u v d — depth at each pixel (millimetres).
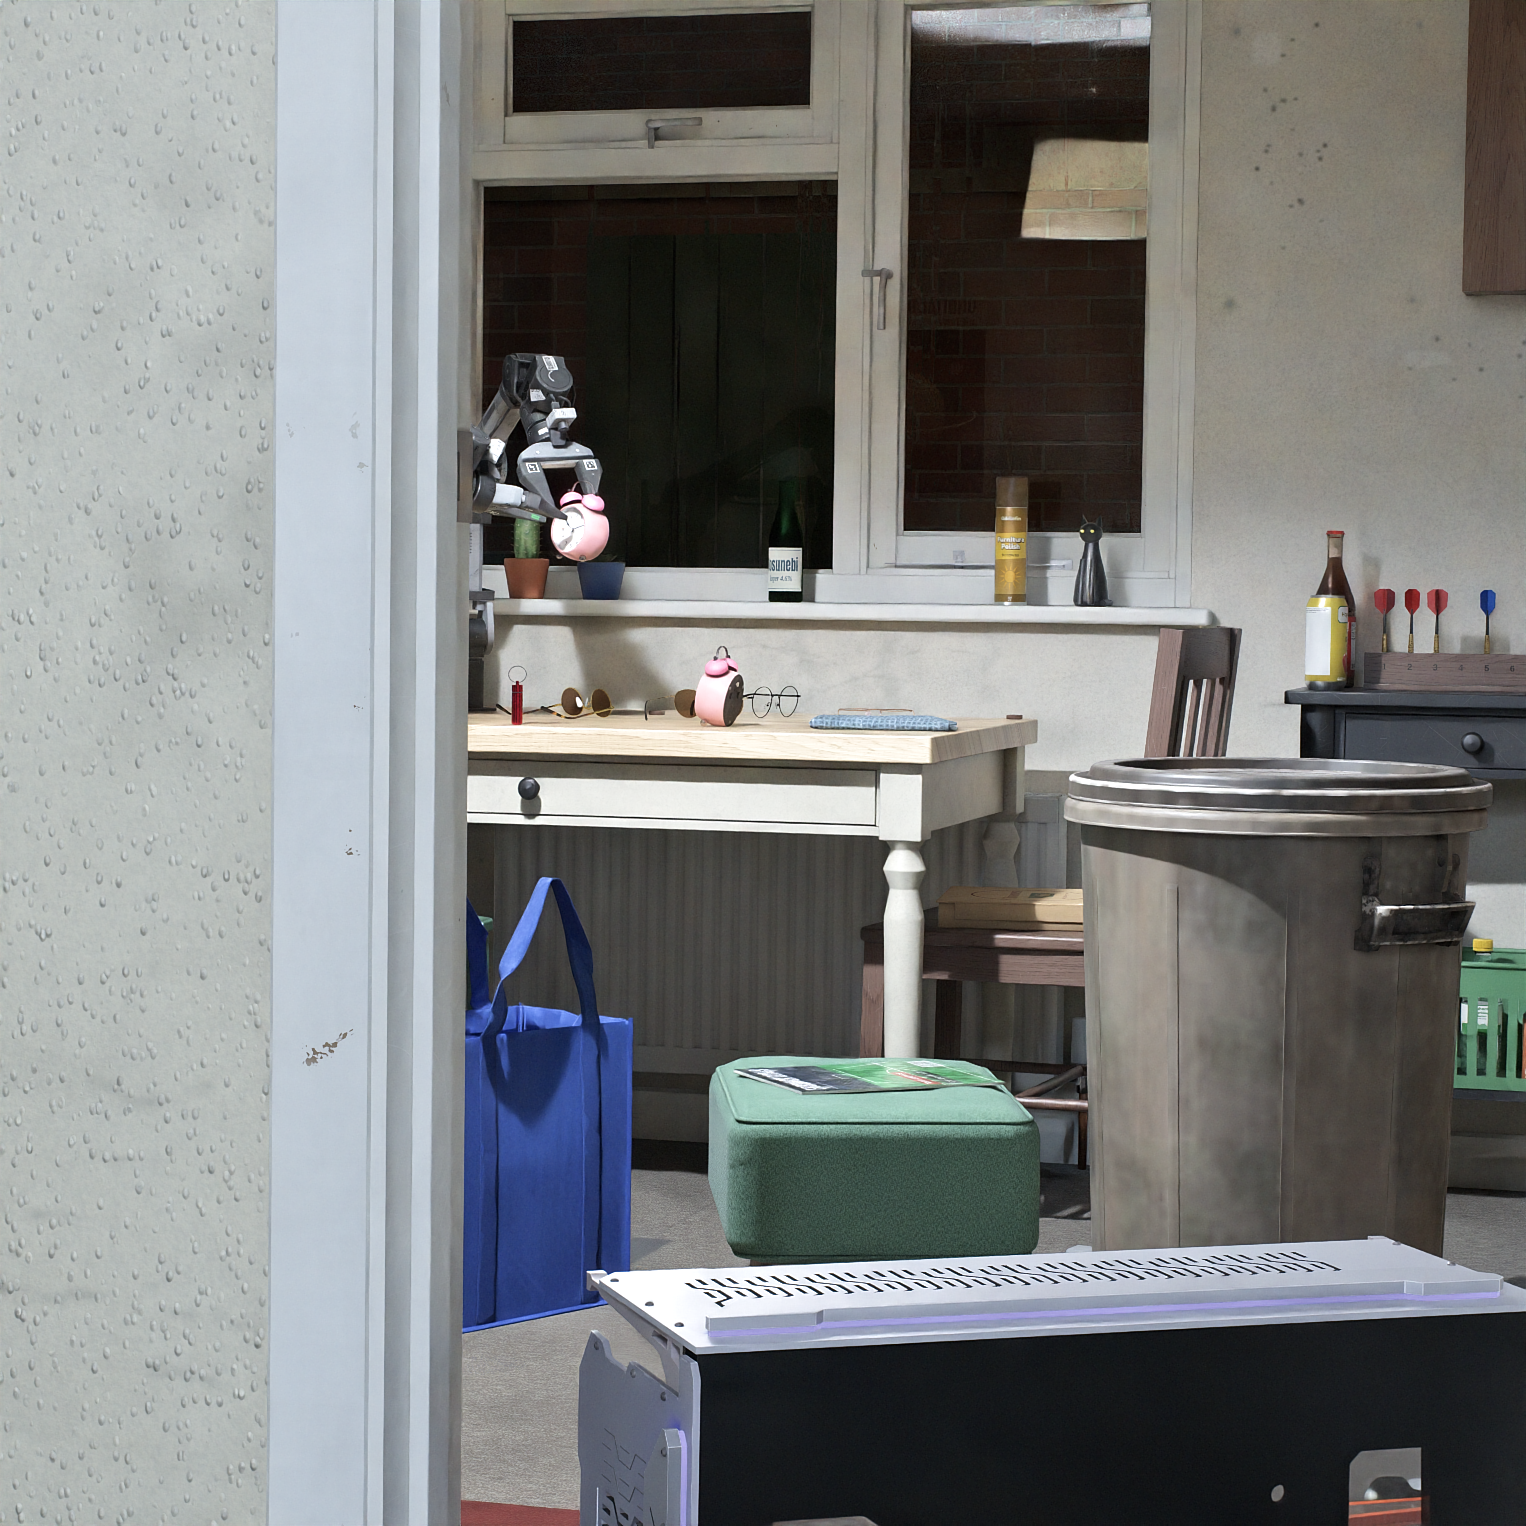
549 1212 4735
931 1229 4256
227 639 1961
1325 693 5585
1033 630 6028
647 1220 5455
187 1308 1986
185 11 1952
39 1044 2004
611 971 6162
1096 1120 4491
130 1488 2000
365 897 1938
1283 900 4284
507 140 6434
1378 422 5851
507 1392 4295
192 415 1961
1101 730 6003
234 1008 1970
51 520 1988
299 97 1919
